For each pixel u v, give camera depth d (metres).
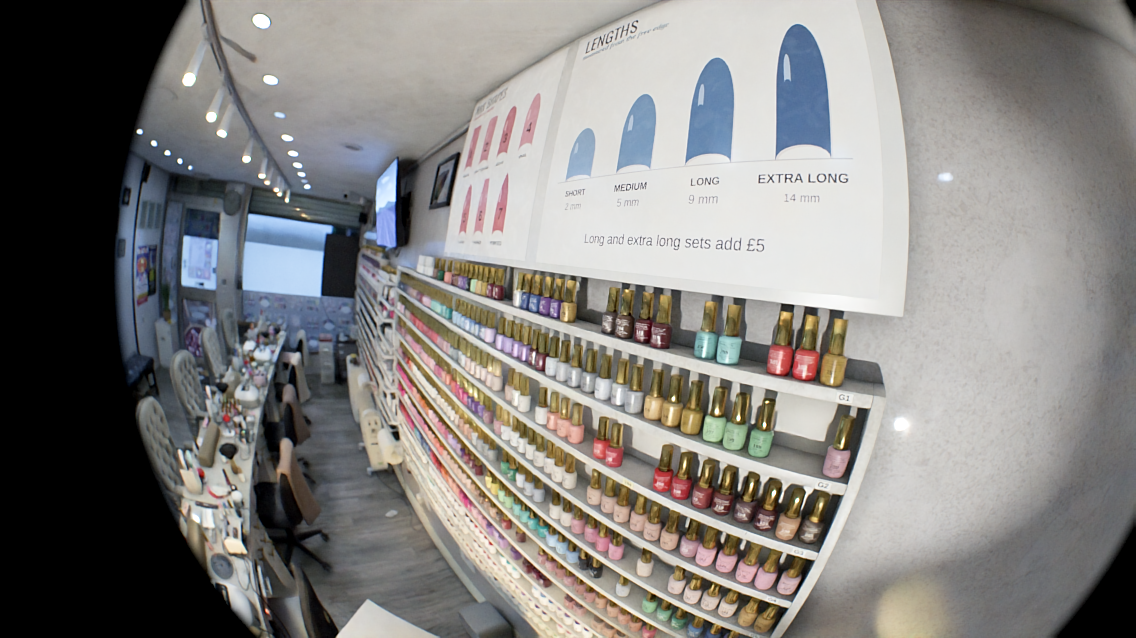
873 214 0.315
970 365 0.291
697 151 0.452
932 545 0.258
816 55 0.355
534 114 0.720
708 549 0.407
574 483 0.594
